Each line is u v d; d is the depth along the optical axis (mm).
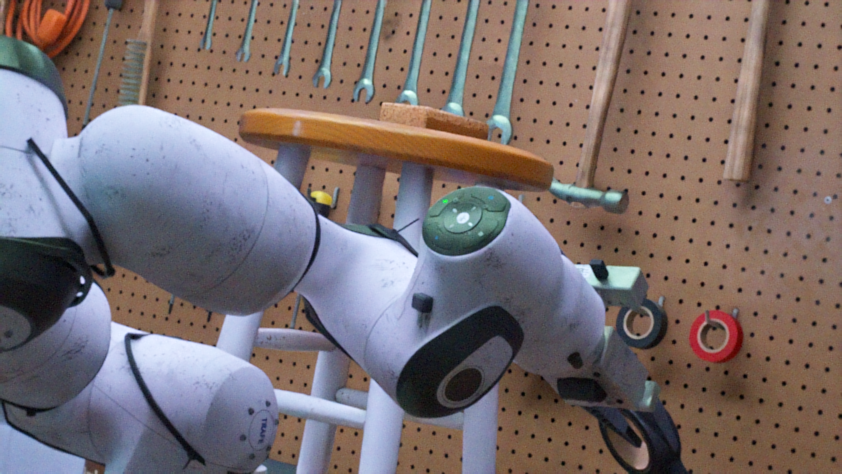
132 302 2777
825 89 2186
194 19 2764
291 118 1763
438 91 2500
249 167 1213
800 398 2165
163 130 1165
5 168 1144
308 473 2019
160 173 1152
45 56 1221
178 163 1161
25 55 1201
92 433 1430
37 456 2885
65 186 1148
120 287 2794
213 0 2691
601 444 2307
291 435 2582
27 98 1182
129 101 2765
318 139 1745
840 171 2165
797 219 2190
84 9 2862
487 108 2453
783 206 2201
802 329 2172
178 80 2770
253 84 2686
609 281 1536
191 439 1383
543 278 1402
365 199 1983
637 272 1531
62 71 2910
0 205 1131
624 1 2291
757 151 2227
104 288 2812
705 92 2274
